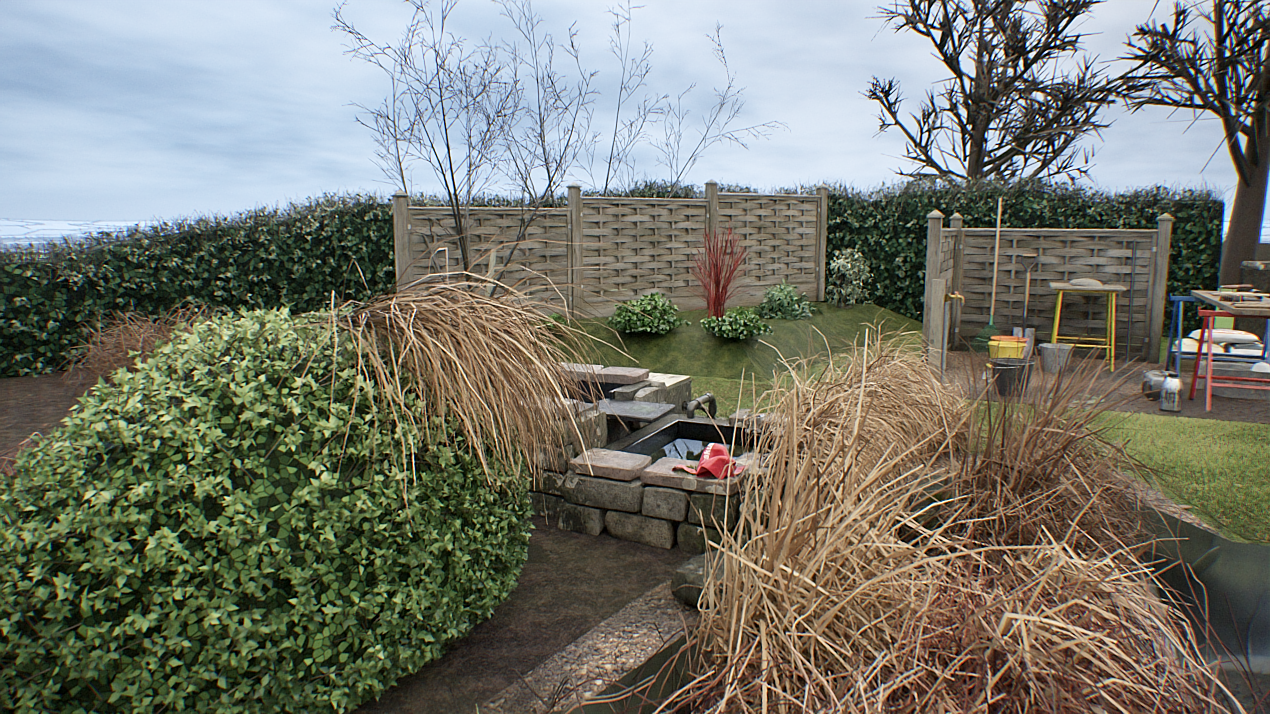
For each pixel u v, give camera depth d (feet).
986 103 50.469
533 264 27.413
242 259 28.527
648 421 12.494
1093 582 7.729
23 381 22.346
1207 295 21.360
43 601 5.491
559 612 9.010
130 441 6.487
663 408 13.131
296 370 7.392
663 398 14.711
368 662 6.729
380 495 7.243
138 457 6.198
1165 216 24.383
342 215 31.494
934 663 6.583
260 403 6.751
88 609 5.619
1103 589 7.684
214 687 6.078
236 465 6.393
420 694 7.403
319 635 6.547
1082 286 24.150
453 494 7.730
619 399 13.837
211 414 6.540
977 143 54.566
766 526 10.324
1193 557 11.380
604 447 12.658
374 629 6.931
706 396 14.551
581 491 11.247
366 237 31.870
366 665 6.539
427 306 8.141
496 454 8.502
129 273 25.606
